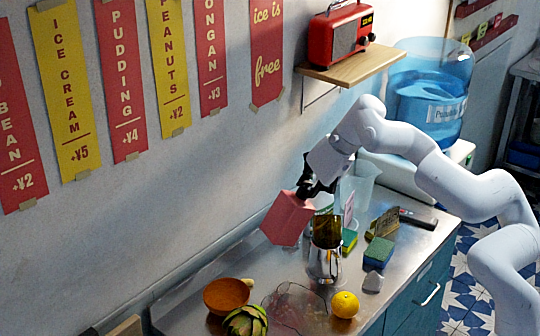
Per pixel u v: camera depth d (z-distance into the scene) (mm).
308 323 1452
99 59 1086
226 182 1526
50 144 1066
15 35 943
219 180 1499
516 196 1132
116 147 1189
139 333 1365
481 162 3395
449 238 1787
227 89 1401
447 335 2545
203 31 1270
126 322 1331
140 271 1380
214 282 1506
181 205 1415
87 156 1139
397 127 1285
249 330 1340
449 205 1134
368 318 1468
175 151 1333
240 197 1599
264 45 1451
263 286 1564
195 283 1530
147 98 1211
